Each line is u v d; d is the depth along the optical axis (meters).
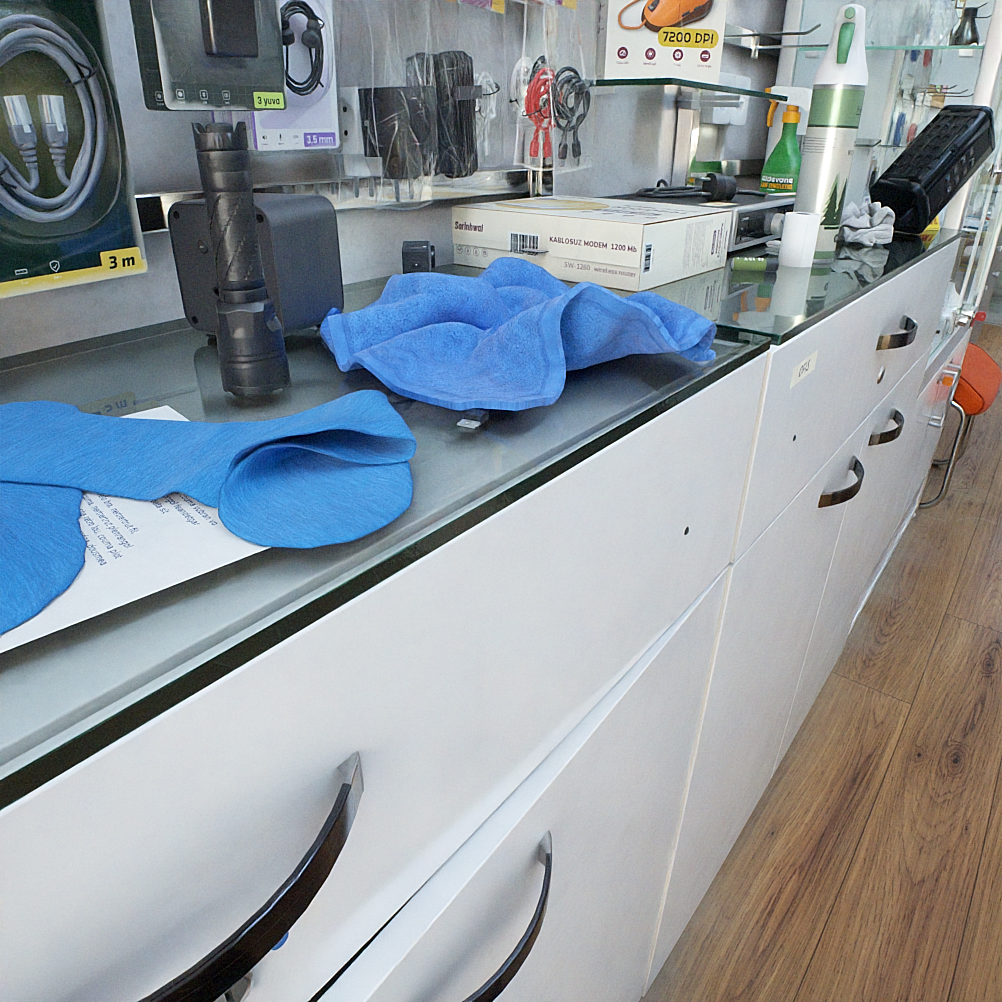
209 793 0.224
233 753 0.228
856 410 0.888
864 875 1.193
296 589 0.256
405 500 0.287
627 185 1.109
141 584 0.236
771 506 0.680
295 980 0.294
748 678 0.847
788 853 1.234
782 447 0.647
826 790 1.355
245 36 0.409
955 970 1.044
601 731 0.471
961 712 1.537
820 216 0.790
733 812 1.088
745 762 1.027
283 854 0.263
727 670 0.743
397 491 0.292
